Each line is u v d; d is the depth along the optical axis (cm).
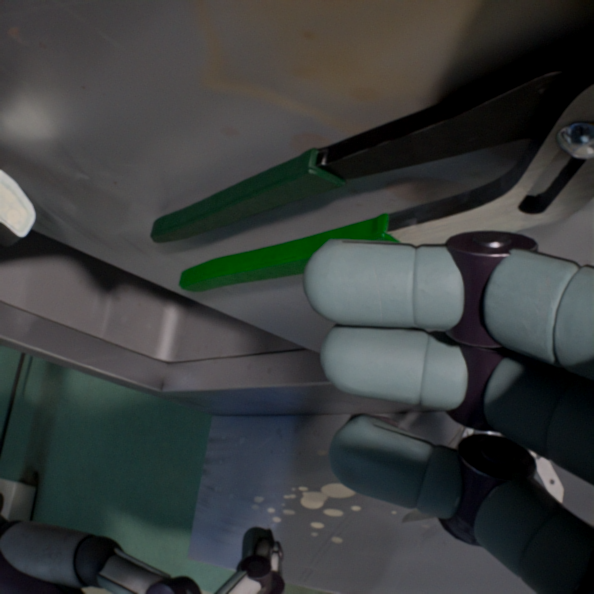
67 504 99.1
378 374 11.7
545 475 39.9
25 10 17.5
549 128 16.7
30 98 21.8
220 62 18.9
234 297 38.0
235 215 25.5
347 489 61.4
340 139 21.7
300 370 56.8
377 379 11.7
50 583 27.8
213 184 25.9
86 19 17.7
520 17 15.2
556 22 15.1
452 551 51.8
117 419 96.4
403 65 17.8
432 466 11.5
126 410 95.4
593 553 9.4
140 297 69.8
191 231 27.5
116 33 18.2
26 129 23.8
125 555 27.8
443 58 17.2
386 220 23.7
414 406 57.2
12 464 117.7
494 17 15.4
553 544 9.9
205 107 21.1
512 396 10.6
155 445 87.7
